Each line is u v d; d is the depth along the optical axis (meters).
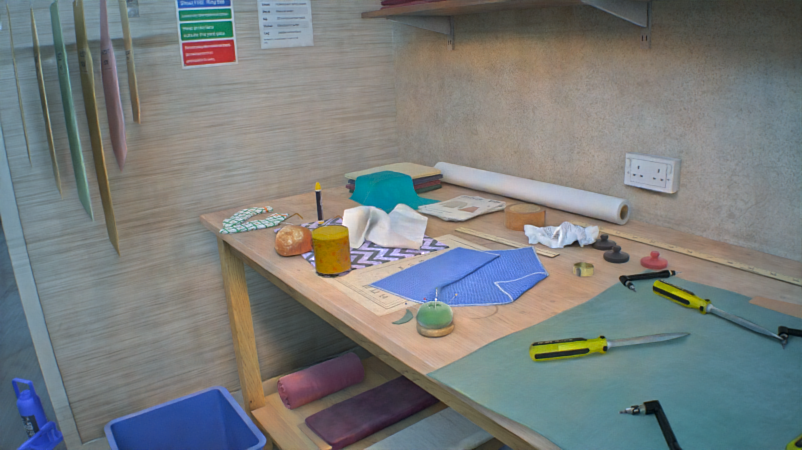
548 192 1.682
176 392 2.099
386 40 2.301
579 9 1.582
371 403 1.922
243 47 1.964
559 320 1.021
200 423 1.564
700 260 1.261
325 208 1.814
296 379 1.977
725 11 1.253
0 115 1.555
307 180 2.237
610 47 1.532
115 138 1.613
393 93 2.380
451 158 2.185
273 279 1.536
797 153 1.195
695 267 1.223
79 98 1.684
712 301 1.057
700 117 1.370
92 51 1.674
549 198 1.677
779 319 0.967
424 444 1.706
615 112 1.569
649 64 1.450
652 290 1.121
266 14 1.982
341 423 1.819
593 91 1.612
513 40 1.807
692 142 1.403
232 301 1.843
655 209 1.534
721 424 0.707
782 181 1.237
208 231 2.043
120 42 1.718
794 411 0.714
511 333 0.984
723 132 1.330
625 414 0.747
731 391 0.775
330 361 2.080
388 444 1.711
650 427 0.716
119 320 1.915
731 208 1.355
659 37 1.408
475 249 1.396
